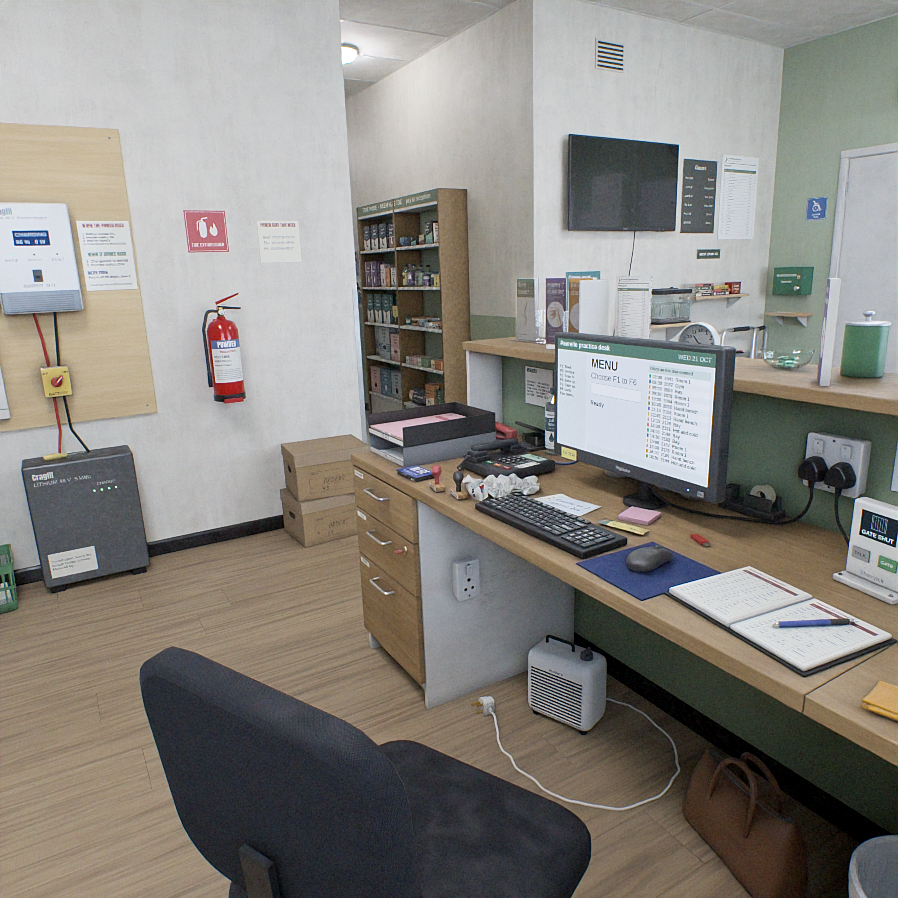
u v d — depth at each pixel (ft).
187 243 10.387
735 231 16.682
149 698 2.684
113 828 5.532
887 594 3.886
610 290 14.998
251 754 2.347
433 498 5.957
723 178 16.089
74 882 5.028
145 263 10.150
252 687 2.385
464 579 6.692
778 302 17.536
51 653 8.220
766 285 17.750
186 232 10.348
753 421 5.373
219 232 10.592
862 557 4.052
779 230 17.189
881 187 14.955
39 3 8.839
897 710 2.883
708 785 5.146
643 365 5.082
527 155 13.420
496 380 8.242
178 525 11.201
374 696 7.204
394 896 2.156
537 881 3.229
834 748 5.199
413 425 7.409
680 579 4.238
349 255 11.764
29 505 9.415
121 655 8.137
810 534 4.885
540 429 7.334
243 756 2.387
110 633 8.658
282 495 11.689
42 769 6.232
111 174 9.633
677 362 4.801
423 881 3.245
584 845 3.480
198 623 8.852
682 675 6.474
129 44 9.460
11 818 5.655
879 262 15.254
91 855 5.269
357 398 12.397
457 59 14.920
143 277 10.176
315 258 11.468
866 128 15.010
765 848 4.597
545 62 12.972
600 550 4.674
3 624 8.959
